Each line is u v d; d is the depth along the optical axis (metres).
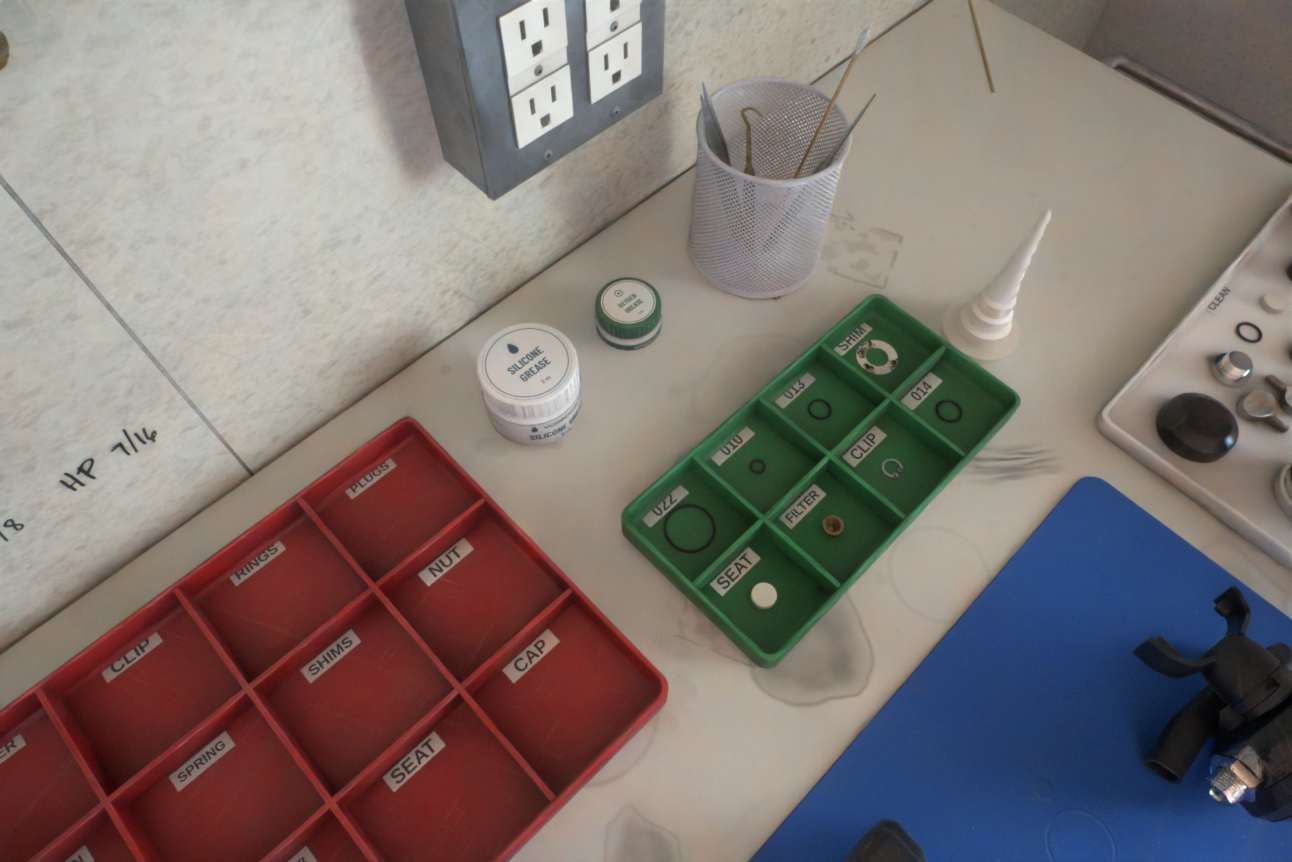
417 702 0.414
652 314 0.508
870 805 0.395
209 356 0.404
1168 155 0.620
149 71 0.301
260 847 0.381
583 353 0.523
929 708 0.417
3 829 0.382
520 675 0.421
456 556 0.451
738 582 0.447
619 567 0.454
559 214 0.532
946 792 0.398
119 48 0.289
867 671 0.429
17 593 0.412
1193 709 0.395
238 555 0.442
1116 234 0.580
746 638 0.416
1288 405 0.501
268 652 0.424
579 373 0.488
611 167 0.539
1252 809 0.370
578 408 0.487
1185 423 0.483
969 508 0.475
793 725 0.415
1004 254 0.569
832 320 0.539
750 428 0.494
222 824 0.385
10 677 0.420
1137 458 0.488
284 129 0.355
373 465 0.476
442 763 0.400
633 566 0.455
